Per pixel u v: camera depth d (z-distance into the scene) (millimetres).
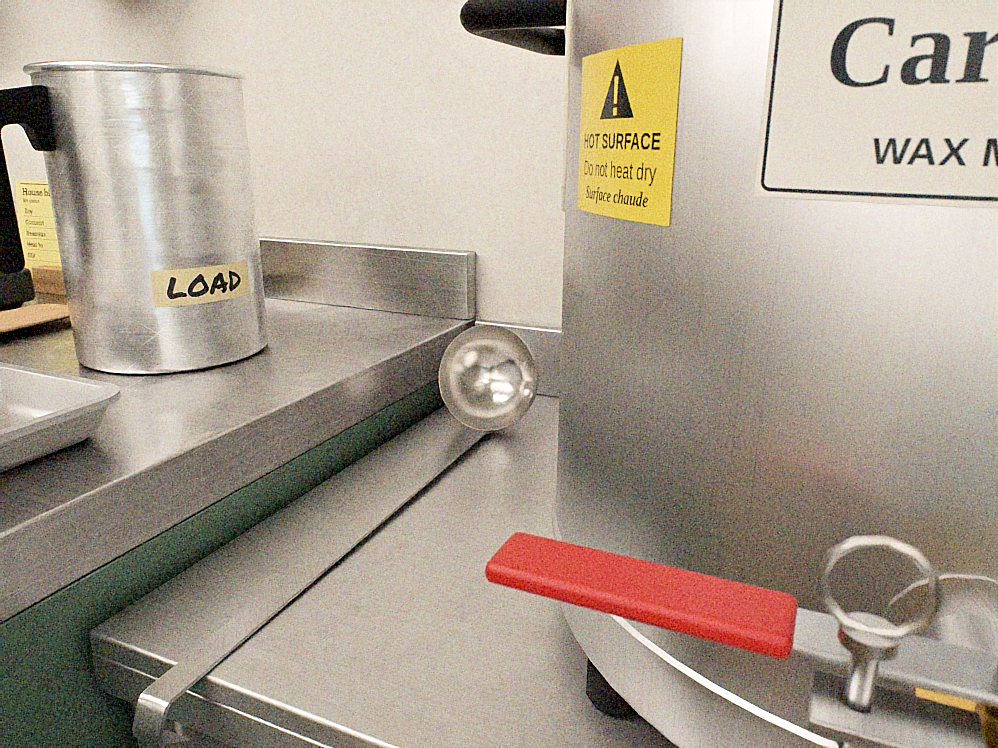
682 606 151
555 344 637
